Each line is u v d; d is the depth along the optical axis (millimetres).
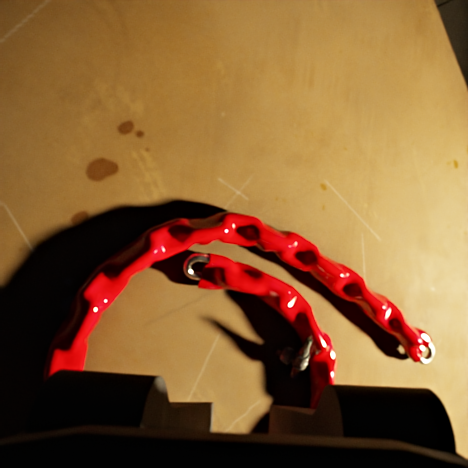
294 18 361
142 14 316
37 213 294
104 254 310
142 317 321
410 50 405
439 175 422
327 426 85
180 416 103
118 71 311
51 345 285
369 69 389
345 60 380
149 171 320
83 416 76
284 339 365
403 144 405
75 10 299
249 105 348
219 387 345
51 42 294
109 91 309
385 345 404
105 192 310
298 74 363
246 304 352
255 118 350
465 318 439
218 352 344
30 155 292
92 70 304
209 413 139
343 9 378
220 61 338
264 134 353
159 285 325
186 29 328
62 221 300
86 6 302
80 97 302
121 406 77
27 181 291
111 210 311
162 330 327
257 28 349
